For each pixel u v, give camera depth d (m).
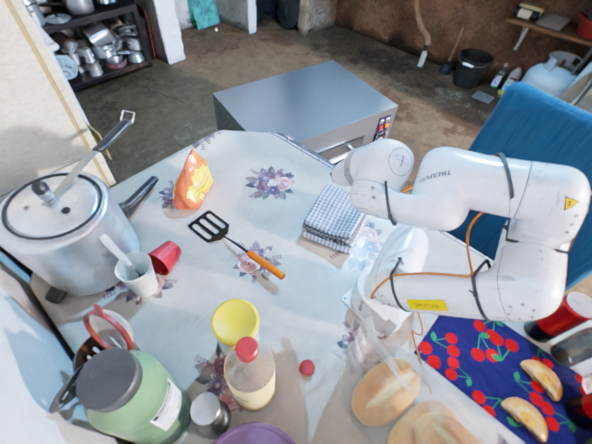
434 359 0.749
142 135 2.461
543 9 2.519
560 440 0.663
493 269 0.450
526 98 0.918
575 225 0.427
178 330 0.767
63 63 2.611
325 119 1.750
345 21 3.779
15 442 0.319
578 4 2.468
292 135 1.653
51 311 0.763
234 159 1.142
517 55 2.877
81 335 0.736
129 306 0.798
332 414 0.674
